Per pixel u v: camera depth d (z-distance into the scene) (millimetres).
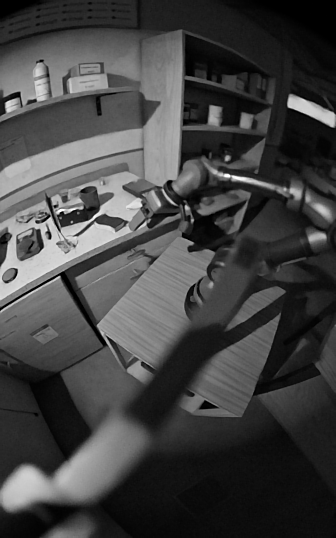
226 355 567
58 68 407
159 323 637
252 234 2129
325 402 790
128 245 827
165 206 403
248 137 1183
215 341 124
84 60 425
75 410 1129
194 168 321
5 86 337
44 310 761
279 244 336
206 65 504
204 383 522
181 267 771
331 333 453
